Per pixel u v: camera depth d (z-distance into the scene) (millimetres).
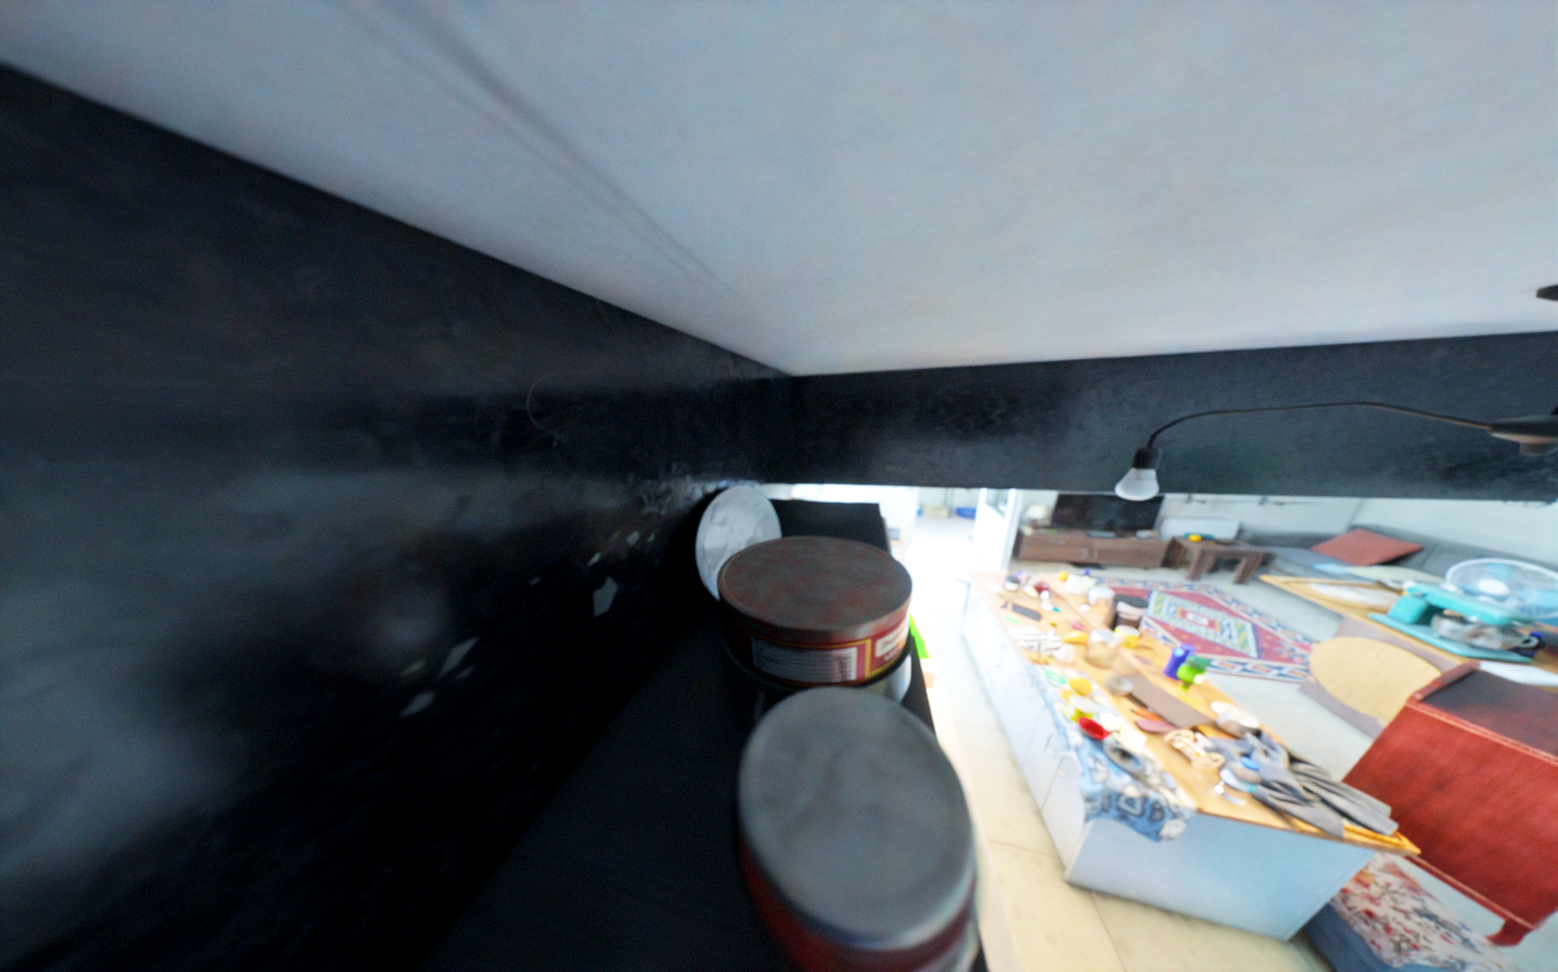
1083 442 1064
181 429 127
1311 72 117
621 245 221
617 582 359
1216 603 3108
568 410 292
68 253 108
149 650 122
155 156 120
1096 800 1118
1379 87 124
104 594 115
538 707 274
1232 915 1211
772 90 117
